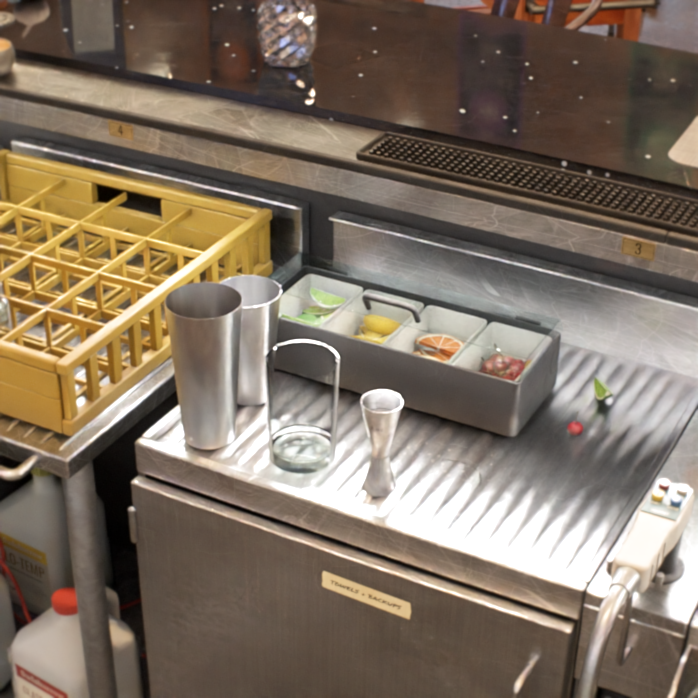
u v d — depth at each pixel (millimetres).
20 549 2444
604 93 1993
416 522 1680
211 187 2210
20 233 2202
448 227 2073
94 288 2145
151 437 1808
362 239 2124
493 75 2045
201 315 1783
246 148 1839
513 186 1731
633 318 1967
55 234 2300
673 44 5504
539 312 2036
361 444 1812
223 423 1782
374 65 2073
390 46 2147
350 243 2138
